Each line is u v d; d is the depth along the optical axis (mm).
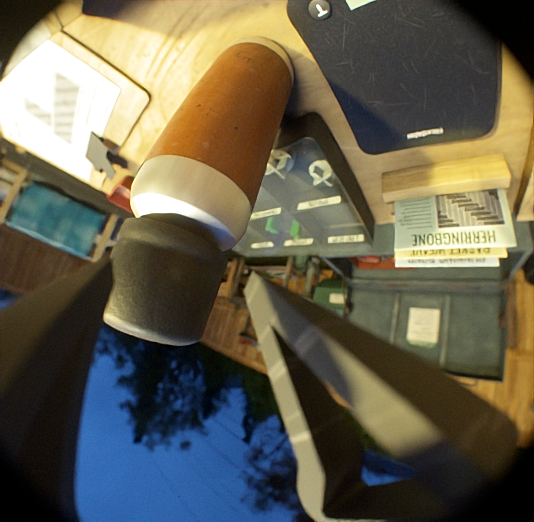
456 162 208
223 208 115
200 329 117
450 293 1346
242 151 123
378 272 1691
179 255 103
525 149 143
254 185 137
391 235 1141
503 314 911
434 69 121
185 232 105
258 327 66
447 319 1280
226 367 5368
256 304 68
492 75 97
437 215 231
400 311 1564
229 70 131
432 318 1372
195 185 105
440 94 139
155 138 328
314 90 199
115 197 550
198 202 107
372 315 1708
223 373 5533
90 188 1284
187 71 203
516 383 1221
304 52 161
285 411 53
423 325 1398
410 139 200
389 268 1627
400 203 272
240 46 145
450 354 1182
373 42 123
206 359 5689
